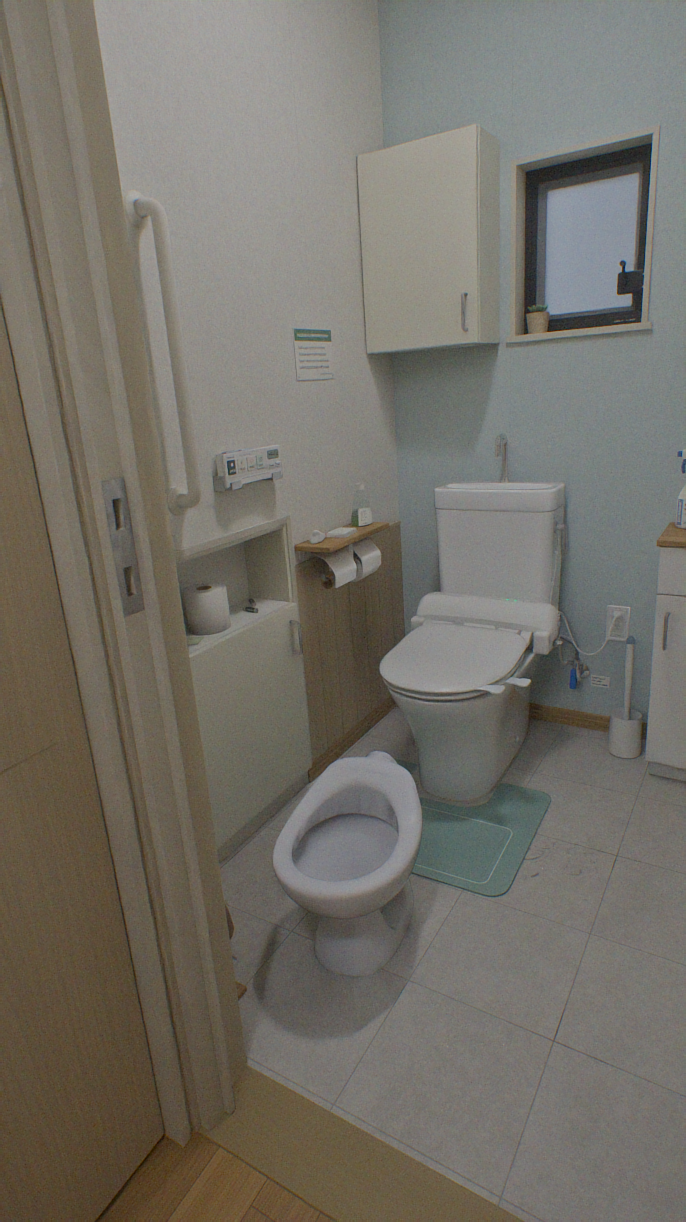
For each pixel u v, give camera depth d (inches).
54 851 37.23
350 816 64.73
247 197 68.00
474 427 92.90
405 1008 55.82
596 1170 43.77
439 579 94.02
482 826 77.13
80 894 39.02
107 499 34.85
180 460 63.85
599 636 92.40
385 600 101.22
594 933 61.84
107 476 34.74
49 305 32.07
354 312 86.57
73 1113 40.25
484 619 87.43
